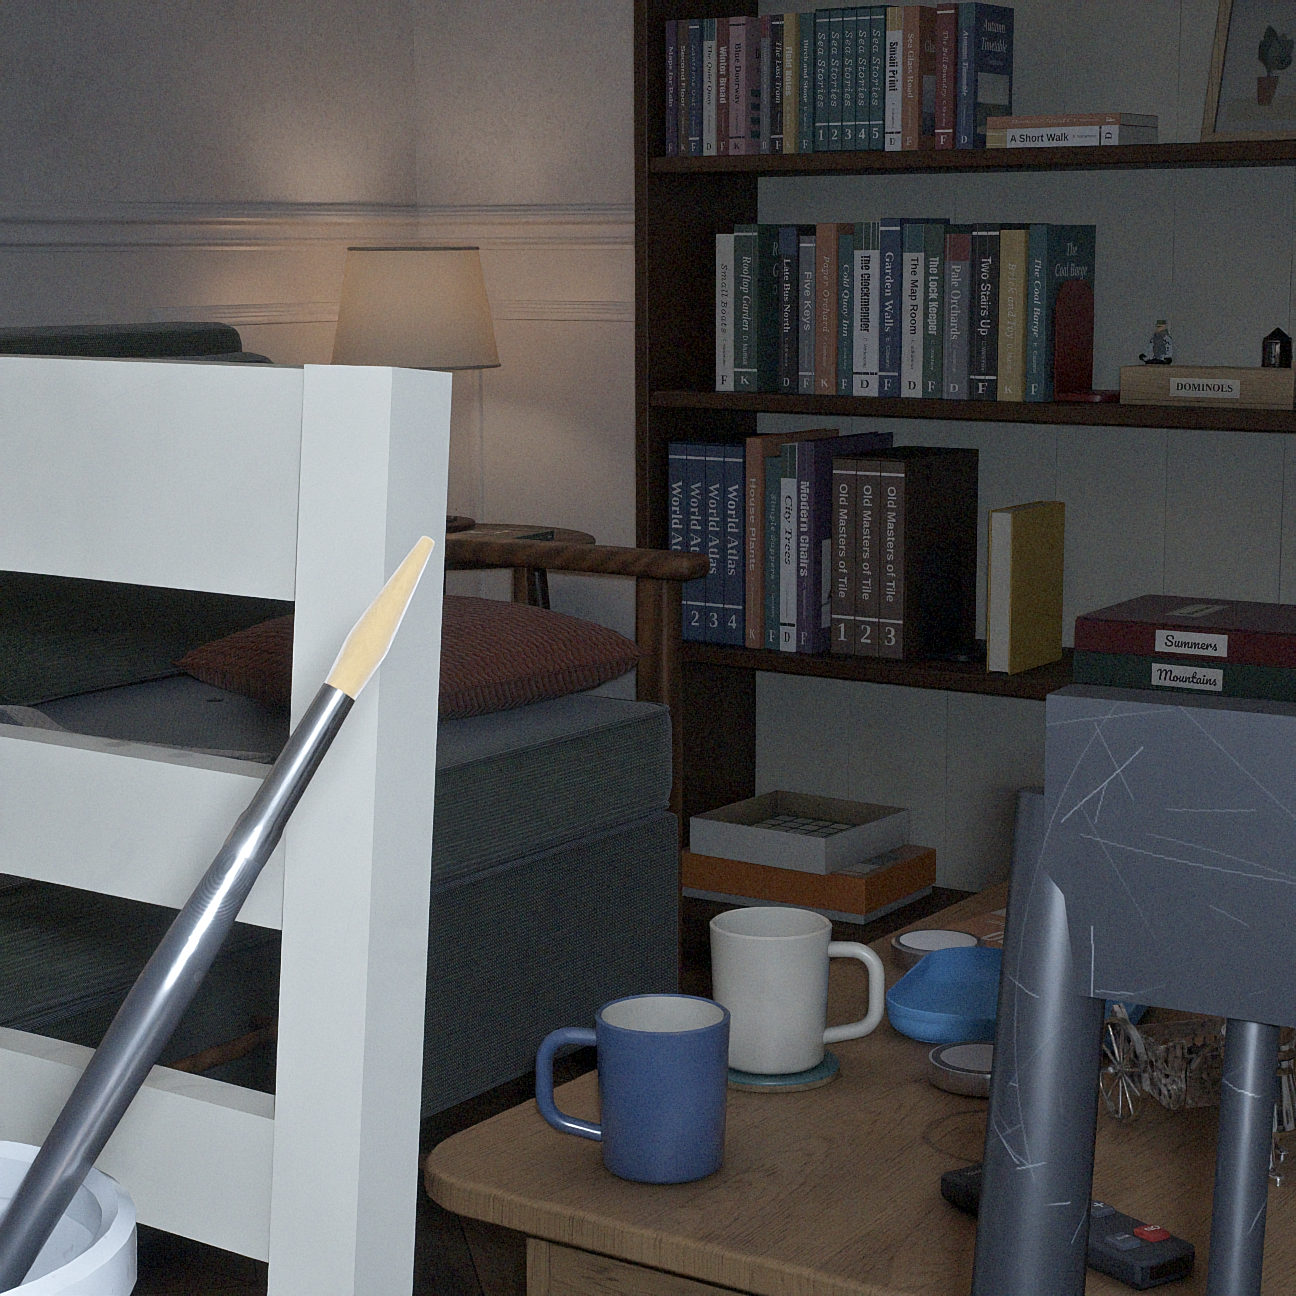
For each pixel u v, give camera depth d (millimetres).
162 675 3148
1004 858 3575
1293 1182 1531
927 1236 1449
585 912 2976
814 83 3319
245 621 3266
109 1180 398
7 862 918
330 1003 824
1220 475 3324
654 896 3094
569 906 2948
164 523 872
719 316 3441
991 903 2174
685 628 3527
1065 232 3199
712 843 3543
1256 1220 633
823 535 3421
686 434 3559
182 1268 2512
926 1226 1464
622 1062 1517
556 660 2953
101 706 3075
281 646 2921
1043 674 3257
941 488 3396
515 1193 1517
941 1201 1501
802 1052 1703
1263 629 3066
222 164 3684
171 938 404
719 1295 1512
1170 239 3320
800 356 3373
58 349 3143
